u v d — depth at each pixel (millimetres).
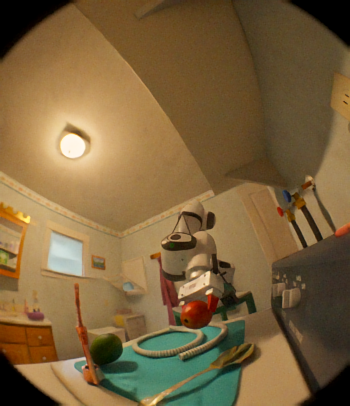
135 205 2235
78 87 687
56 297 1103
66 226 1757
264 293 1358
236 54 203
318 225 310
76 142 1041
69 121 899
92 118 976
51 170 1229
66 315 1077
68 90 665
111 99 895
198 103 327
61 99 697
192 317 215
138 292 2121
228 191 2169
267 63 182
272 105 292
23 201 1143
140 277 2229
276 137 379
